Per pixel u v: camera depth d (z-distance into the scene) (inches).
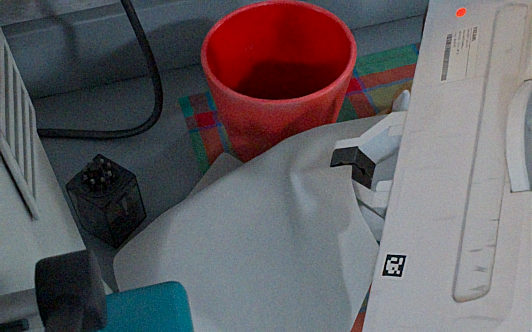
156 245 17.95
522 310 10.07
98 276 6.25
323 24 20.64
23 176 9.41
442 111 12.66
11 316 5.98
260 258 17.51
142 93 23.88
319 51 21.30
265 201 17.68
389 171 18.28
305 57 21.78
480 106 12.21
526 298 10.12
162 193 21.35
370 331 11.46
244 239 17.85
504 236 10.77
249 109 18.68
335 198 13.53
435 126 12.60
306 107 18.58
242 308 17.22
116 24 22.38
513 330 10.02
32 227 9.94
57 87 23.63
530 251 10.41
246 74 22.01
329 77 21.41
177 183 21.57
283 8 20.83
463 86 12.63
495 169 11.54
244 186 18.17
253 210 17.94
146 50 20.40
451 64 13.03
